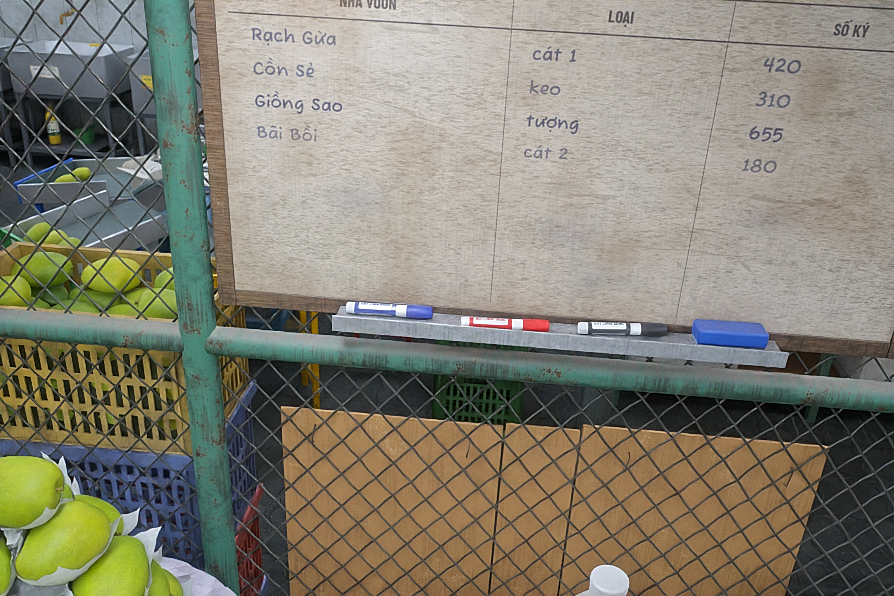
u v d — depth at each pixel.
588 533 1.475
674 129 1.119
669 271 1.209
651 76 1.092
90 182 3.446
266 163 1.192
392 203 1.201
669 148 1.131
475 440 1.410
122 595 1.045
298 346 1.298
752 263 1.193
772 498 1.408
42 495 0.992
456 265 1.235
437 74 1.115
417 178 1.181
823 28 1.048
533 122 1.132
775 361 1.182
